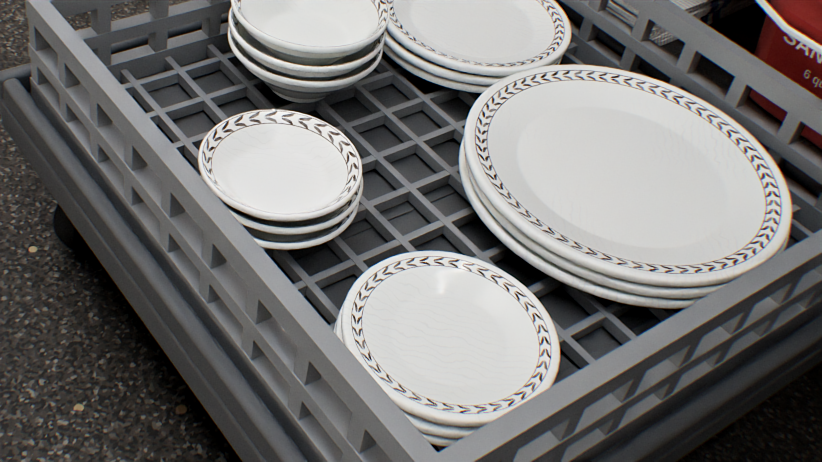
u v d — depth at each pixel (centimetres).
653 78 100.0
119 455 80.3
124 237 75.8
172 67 93.2
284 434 64.8
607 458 66.3
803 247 71.7
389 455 57.2
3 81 88.1
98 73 77.0
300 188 77.3
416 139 89.4
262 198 76.0
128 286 77.1
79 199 80.3
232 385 67.2
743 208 81.9
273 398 67.5
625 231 78.9
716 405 70.7
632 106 90.7
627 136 87.8
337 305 76.2
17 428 81.0
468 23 98.4
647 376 67.2
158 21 91.0
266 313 66.6
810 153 87.4
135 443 81.2
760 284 68.4
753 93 104.1
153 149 71.4
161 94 92.0
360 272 77.4
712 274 74.6
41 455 79.5
